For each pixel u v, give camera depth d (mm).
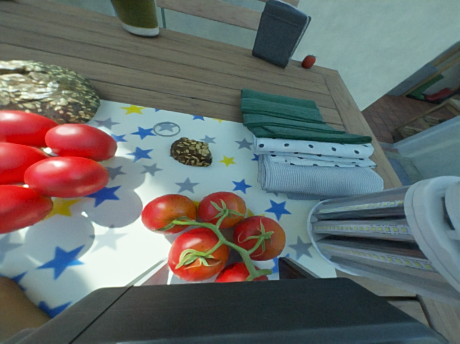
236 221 114
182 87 237
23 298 91
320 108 282
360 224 103
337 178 157
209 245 96
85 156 116
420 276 73
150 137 175
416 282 80
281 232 109
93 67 222
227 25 585
